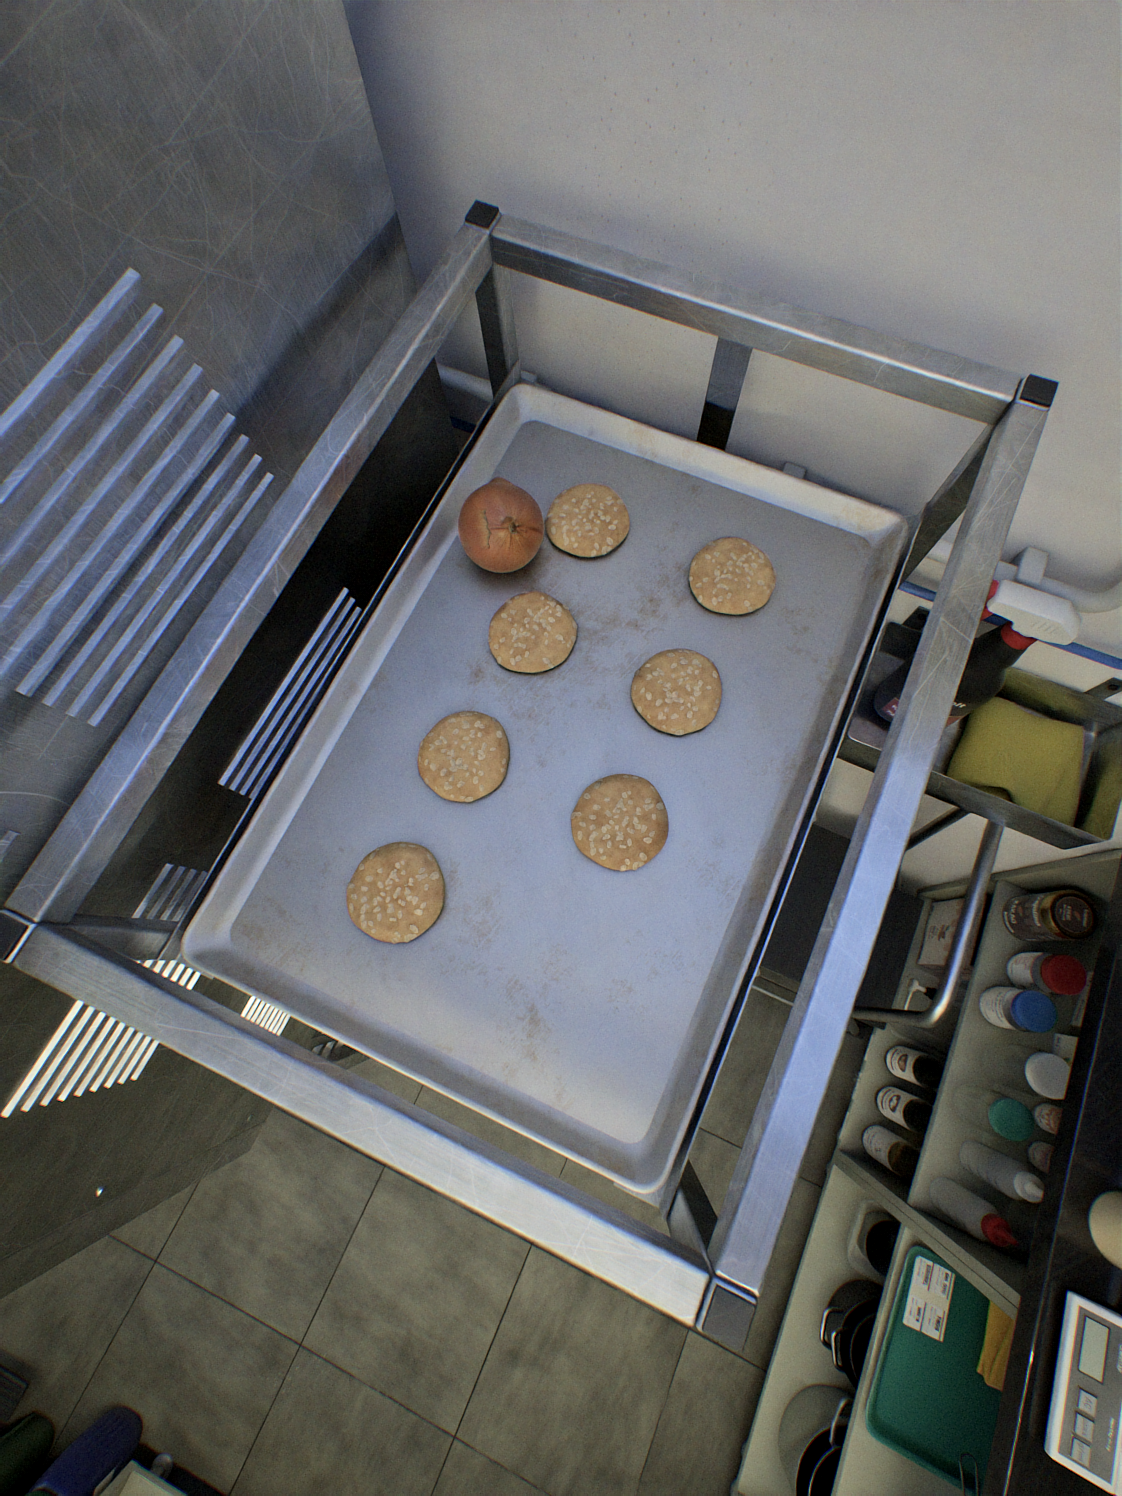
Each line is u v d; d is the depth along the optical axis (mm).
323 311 457
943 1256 1142
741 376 547
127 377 354
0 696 364
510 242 505
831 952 358
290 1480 1593
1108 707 819
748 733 544
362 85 413
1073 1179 943
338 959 501
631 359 655
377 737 548
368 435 468
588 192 529
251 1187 1757
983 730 843
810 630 568
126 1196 738
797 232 492
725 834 522
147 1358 1662
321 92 390
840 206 467
